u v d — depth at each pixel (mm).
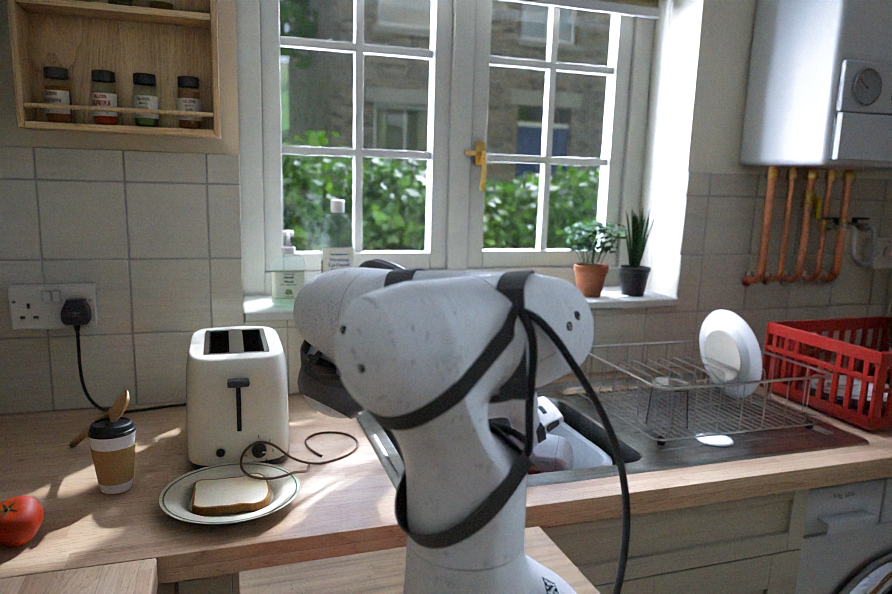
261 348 1213
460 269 1780
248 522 941
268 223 1615
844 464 1205
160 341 1389
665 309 1766
